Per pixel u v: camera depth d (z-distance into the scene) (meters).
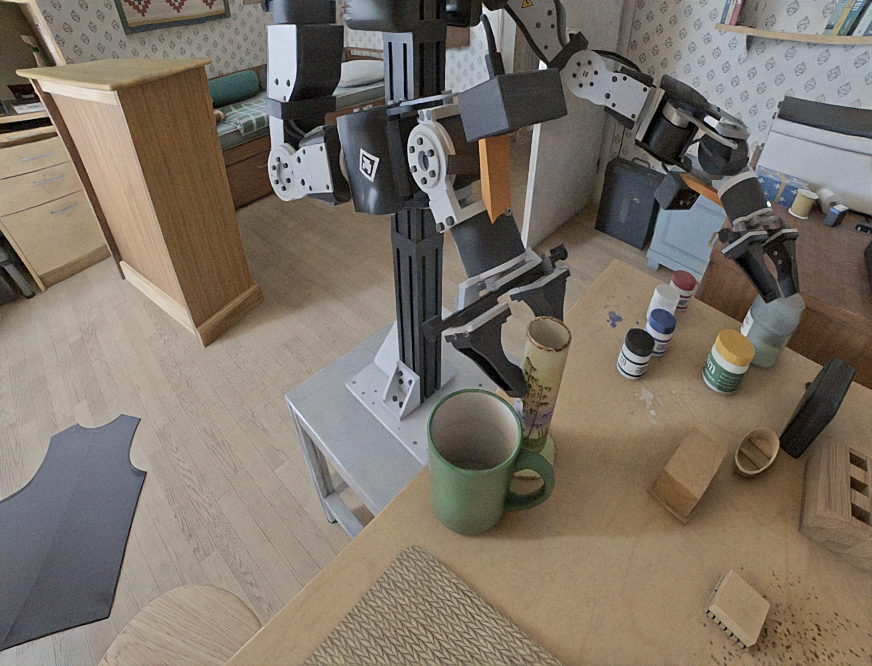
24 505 1.116
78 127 1.498
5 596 0.940
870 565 0.320
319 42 0.384
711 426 0.454
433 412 0.349
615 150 2.415
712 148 0.495
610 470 0.419
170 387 1.509
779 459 0.417
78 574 0.984
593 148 2.360
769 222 0.463
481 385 0.891
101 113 1.293
